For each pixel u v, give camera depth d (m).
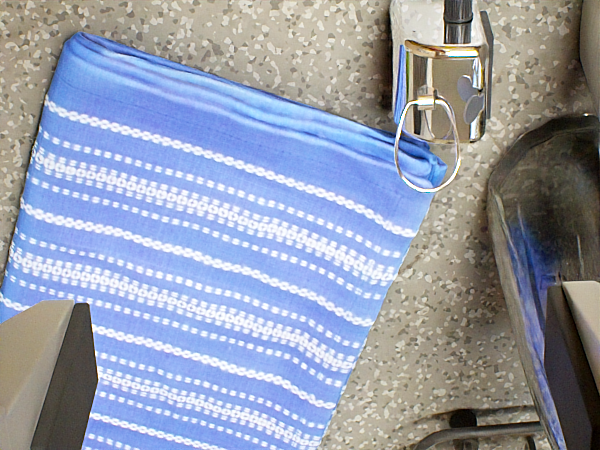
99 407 0.615
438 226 0.573
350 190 0.541
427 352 0.611
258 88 0.537
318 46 0.526
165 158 0.539
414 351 0.611
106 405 0.614
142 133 0.531
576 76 0.533
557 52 0.527
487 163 0.556
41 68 0.531
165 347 0.595
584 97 0.538
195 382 0.605
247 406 0.613
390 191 0.535
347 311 0.573
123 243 0.566
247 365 0.599
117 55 0.508
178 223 0.559
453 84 0.479
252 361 0.598
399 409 0.630
